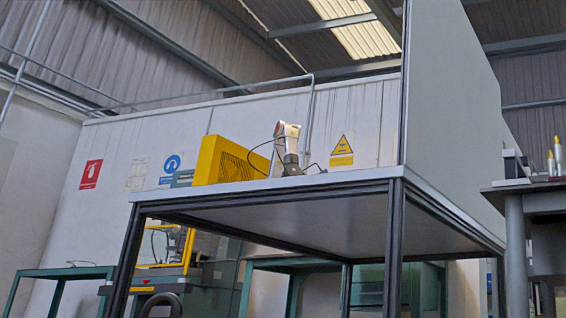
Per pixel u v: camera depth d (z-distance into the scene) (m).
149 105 5.485
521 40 7.862
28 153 4.076
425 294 2.821
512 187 1.194
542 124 7.470
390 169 1.271
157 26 5.734
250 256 2.888
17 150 3.995
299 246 2.199
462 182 1.791
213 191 1.386
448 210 1.628
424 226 1.868
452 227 1.730
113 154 4.318
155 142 4.243
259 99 4.123
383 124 3.717
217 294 3.129
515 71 7.971
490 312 6.462
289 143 1.968
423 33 1.549
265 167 3.566
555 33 7.726
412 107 1.368
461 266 3.149
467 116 1.990
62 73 4.371
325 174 1.315
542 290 1.714
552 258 1.332
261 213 1.617
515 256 1.169
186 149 4.120
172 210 1.419
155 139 4.257
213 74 6.406
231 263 3.372
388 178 1.275
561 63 7.791
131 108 5.280
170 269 2.934
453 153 1.720
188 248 2.946
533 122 7.519
